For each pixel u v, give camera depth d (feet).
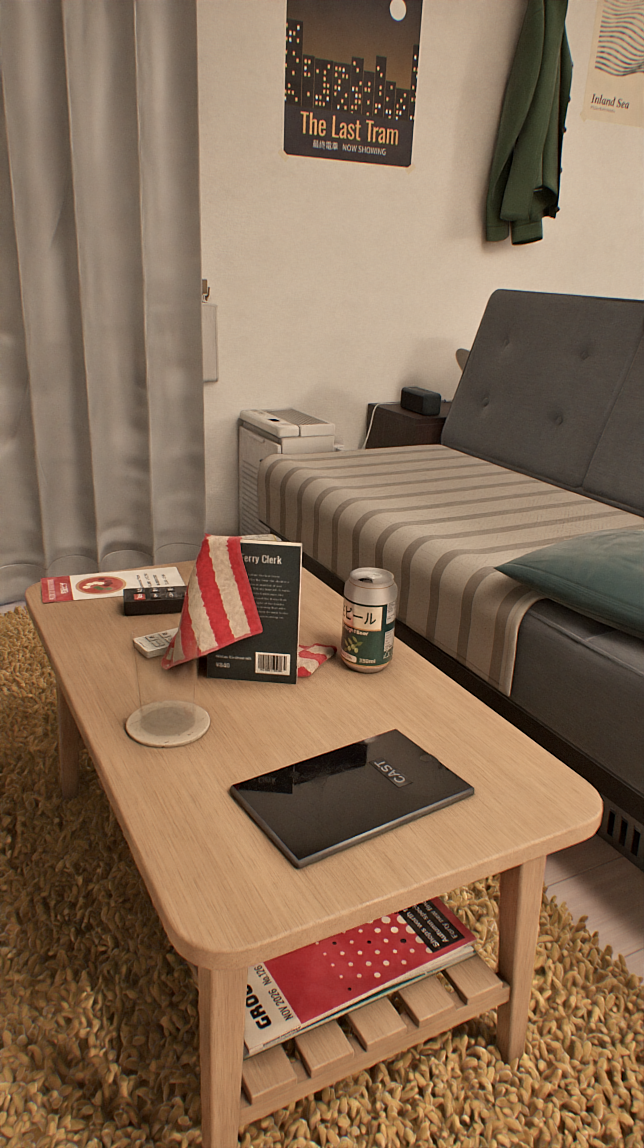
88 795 4.455
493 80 7.739
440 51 7.398
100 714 2.941
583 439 6.053
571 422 6.196
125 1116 2.758
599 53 8.173
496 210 7.978
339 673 3.311
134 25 5.685
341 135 7.232
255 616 3.105
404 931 2.987
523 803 2.556
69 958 3.386
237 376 7.548
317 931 2.074
